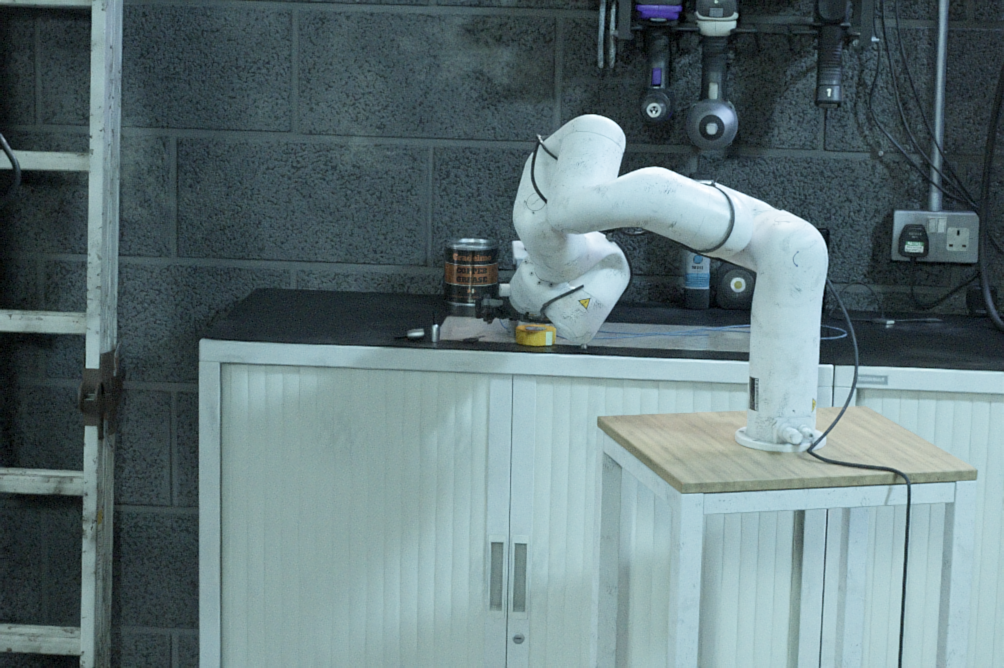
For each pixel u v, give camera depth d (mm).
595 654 3590
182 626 4513
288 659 3998
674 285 4309
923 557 3873
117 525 4486
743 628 3921
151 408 4436
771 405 3366
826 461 3300
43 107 4348
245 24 4288
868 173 4242
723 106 4064
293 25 4285
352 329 3994
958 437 3831
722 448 3372
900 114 4159
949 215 4198
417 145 4305
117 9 4244
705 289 4228
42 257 4405
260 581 3977
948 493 3288
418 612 3965
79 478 4243
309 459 3930
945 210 4239
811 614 3890
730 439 3425
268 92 4308
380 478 3926
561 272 3499
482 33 4255
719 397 3852
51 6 4244
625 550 3913
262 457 3937
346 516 3944
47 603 4530
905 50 4196
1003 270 4255
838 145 4237
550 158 3434
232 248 4367
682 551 3205
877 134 4228
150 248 4380
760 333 3360
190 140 4337
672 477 3221
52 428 4460
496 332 3991
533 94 4267
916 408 3829
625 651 3945
